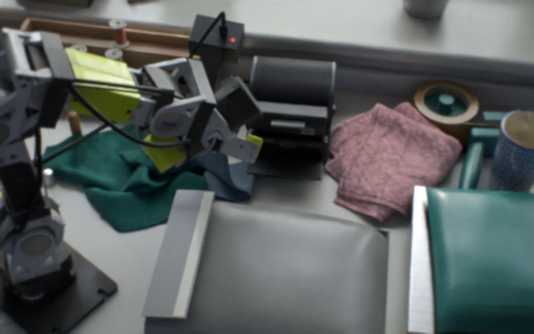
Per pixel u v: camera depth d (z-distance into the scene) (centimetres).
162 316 97.9
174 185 119.4
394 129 124.7
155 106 88.9
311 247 107.0
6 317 104.8
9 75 84.7
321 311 100.5
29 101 80.9
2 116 82.3
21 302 105.3
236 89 95.5
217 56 101.5
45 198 98.2
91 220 116.1
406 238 115.1
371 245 109.7
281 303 100.6
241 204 112.9
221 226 108.7
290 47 129.9
